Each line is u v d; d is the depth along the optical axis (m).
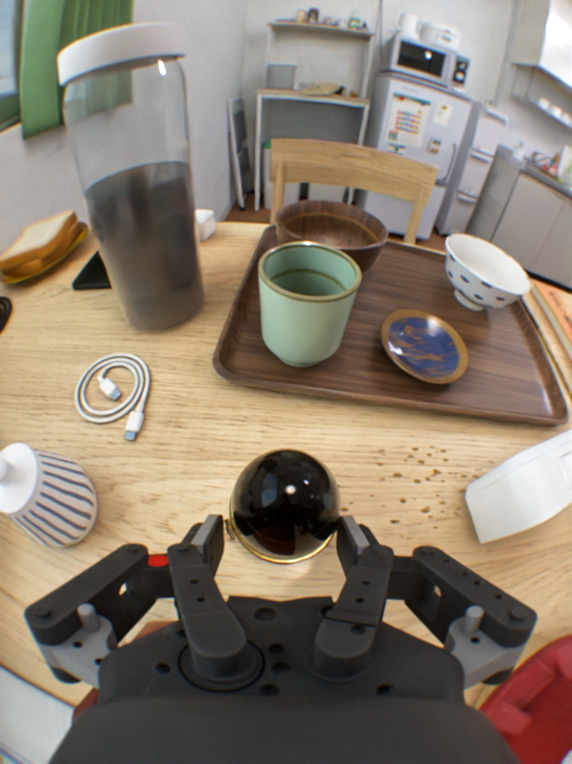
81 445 0.199
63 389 0.226
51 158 0.383
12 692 0.058
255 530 0.113
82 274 0.312
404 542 0.179
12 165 0.291
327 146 0.578
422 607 0.085
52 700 0.072
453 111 1.080
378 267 0.354
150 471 0.196
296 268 0.235
